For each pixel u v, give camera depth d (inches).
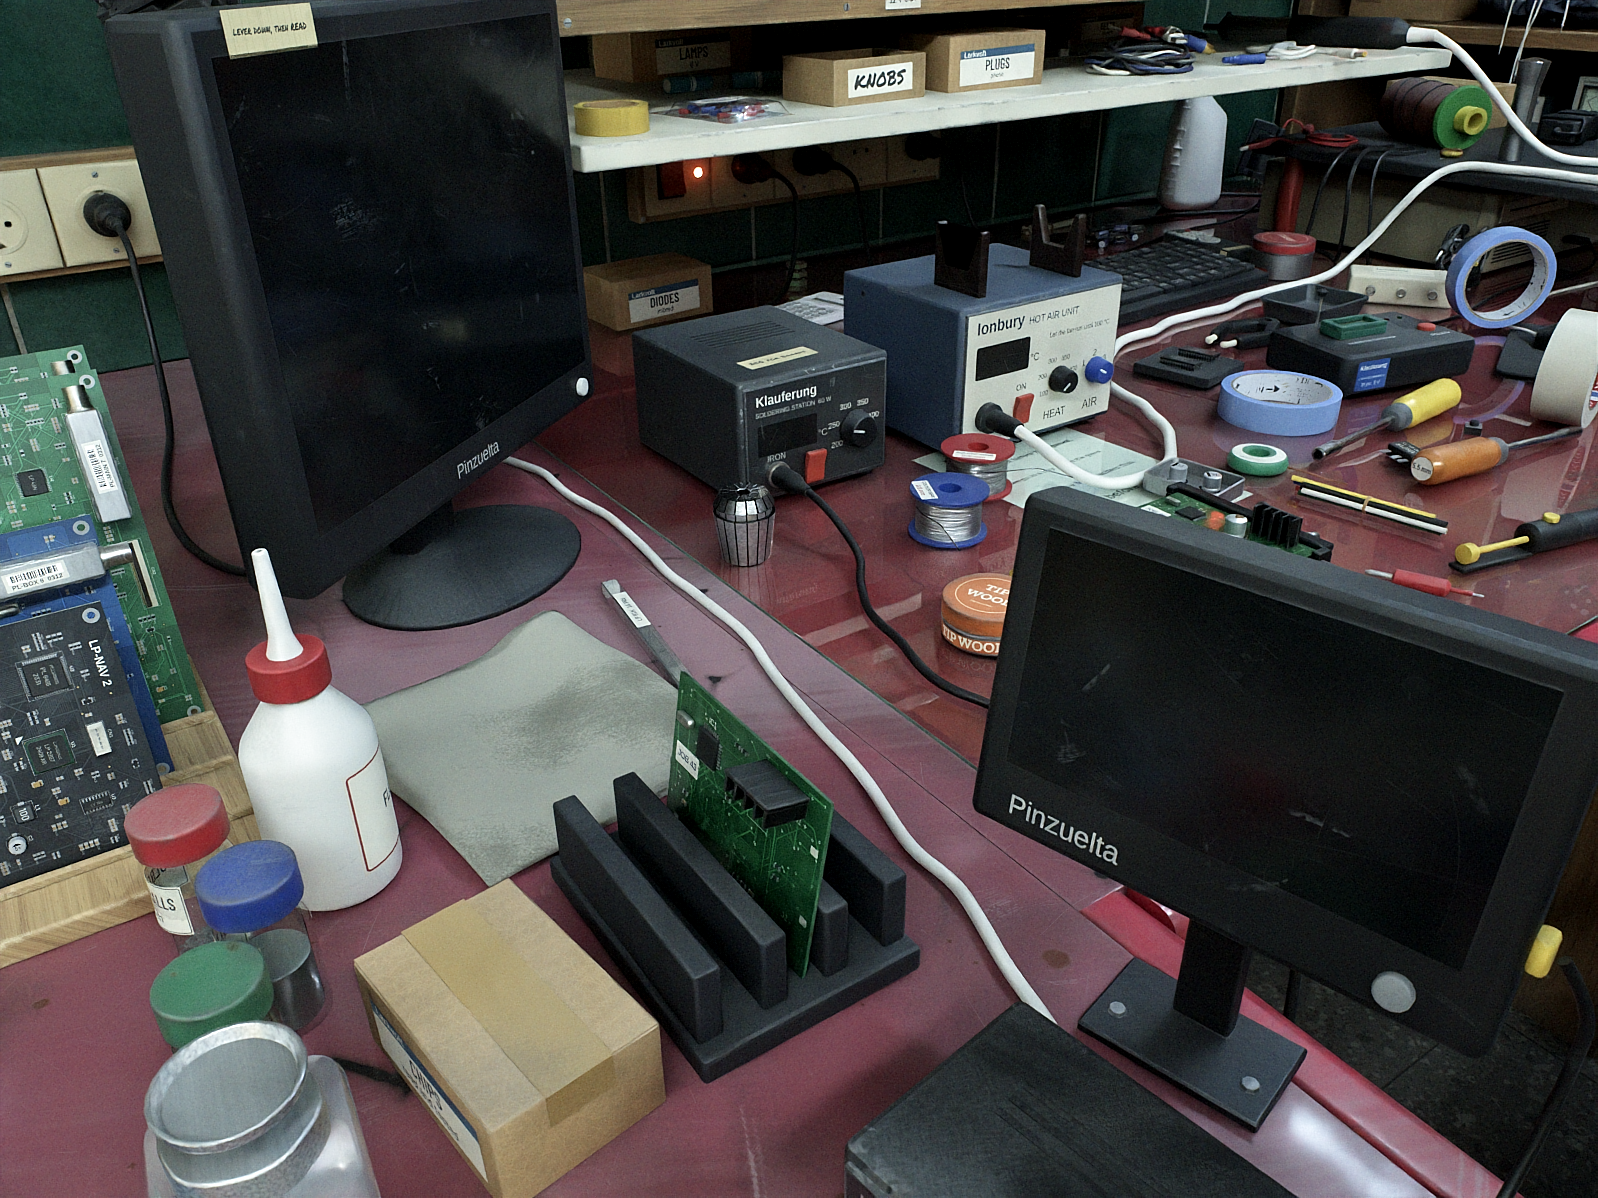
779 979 17.68
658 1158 16.26
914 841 21.47
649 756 23.34
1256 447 36.68
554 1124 15.52
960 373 35.65
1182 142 66.88
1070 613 15.87
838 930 18.01
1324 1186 15.75
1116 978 18.63
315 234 23.29
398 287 25.94
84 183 42.17
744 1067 17.53
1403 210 57.12
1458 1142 51.99
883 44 59.53
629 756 23.42
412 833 22.20
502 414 30.65
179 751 23.74
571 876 20.31
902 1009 18.43
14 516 22.49
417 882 21.06
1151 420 39.61
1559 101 68.58
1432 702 13.13
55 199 41.88
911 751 24.18
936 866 20.88
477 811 22.24
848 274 38.73
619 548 32.30
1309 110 76.81
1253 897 15.03
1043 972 19.04
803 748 24.32
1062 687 16.19
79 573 21.05
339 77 23.32
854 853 18.84
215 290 21.73
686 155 34.77
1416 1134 16.40
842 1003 18.30
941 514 31.82
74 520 21.46
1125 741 15.73
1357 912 14.18
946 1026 18.13
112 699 20.68
